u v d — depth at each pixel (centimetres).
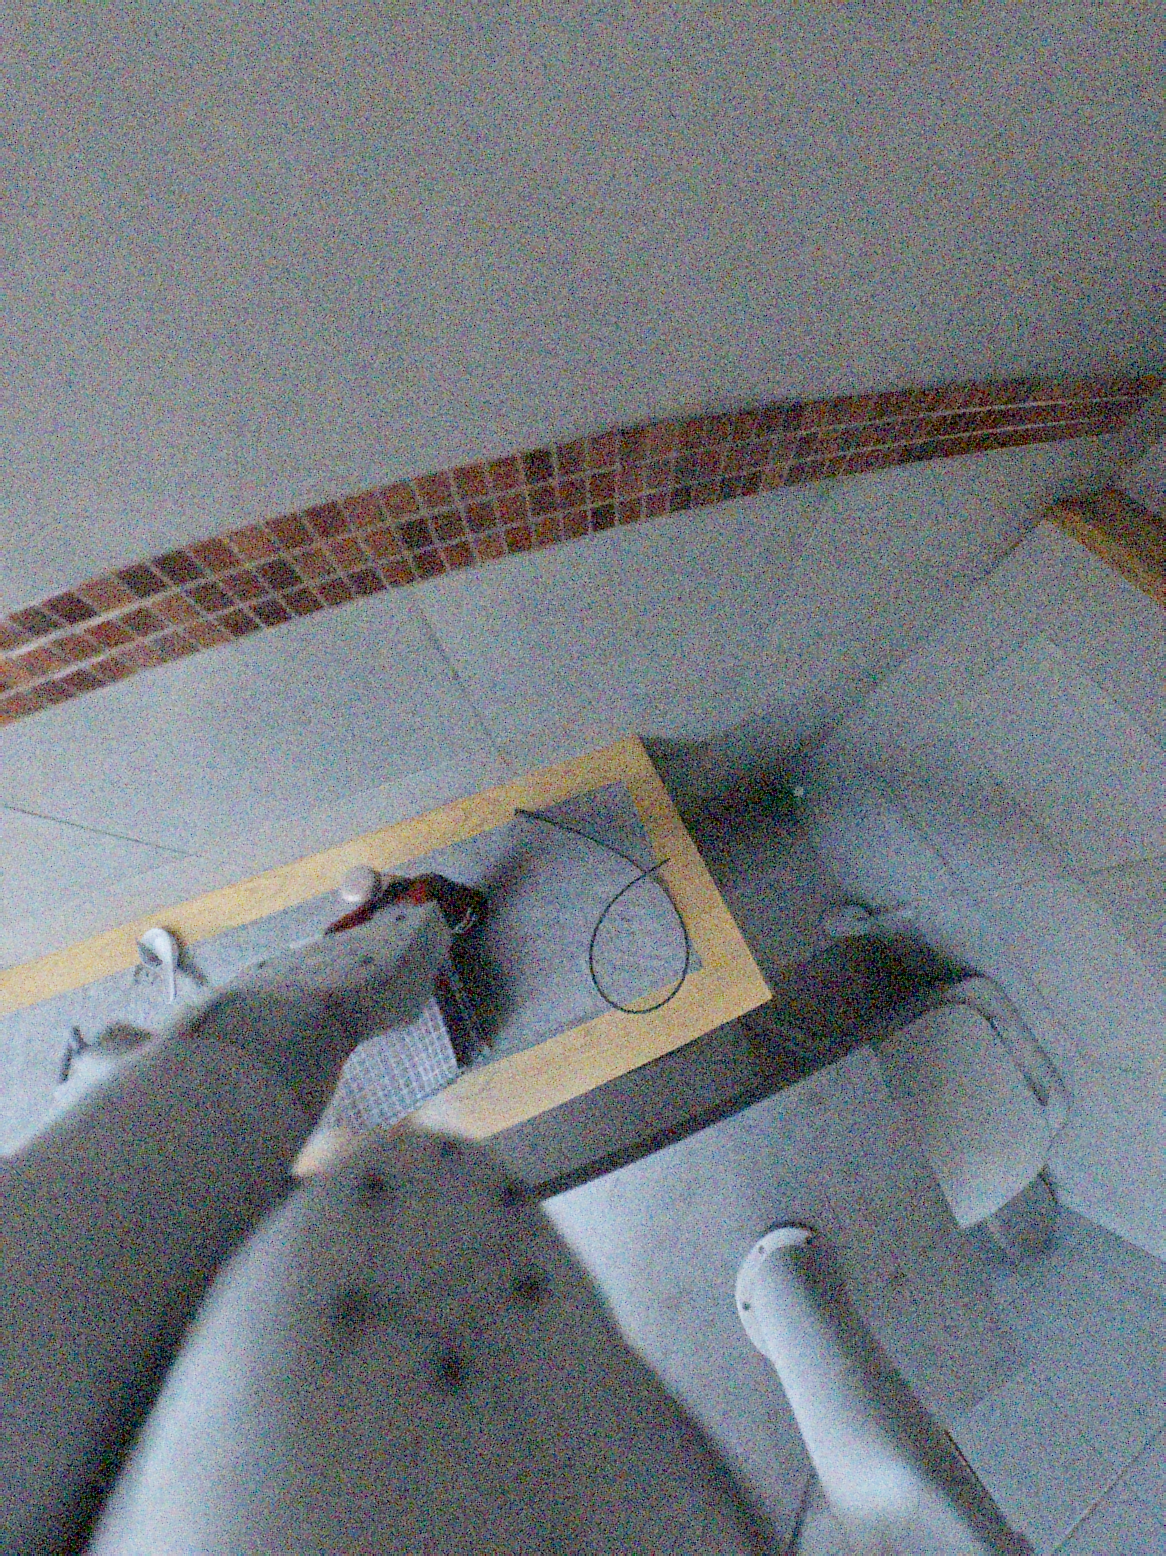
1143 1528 42.7
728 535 34.7
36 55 8.5
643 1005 46.2
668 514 30.7
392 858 54.8
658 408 24.1
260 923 50.8
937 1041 77.2
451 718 42.1
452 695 39.1
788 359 23.9
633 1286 37.6
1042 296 24.4
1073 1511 45.1
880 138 15.3
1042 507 49.7
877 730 97.5
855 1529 19.2
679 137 13.9
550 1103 41.9
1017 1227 74.9
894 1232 38.6
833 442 29.9
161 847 40.6
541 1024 45.4
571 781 59.7
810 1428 23.4
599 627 38.9
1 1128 39.5
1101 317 27.1
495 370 19.5
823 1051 51.0
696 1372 34.1
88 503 16.9
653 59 11.8
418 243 14.4
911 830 97.8
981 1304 35.1
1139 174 19.1
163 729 28.7
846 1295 32.6
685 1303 36.8
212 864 47.4
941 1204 39.5
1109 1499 44.8
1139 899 55.6
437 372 18.6
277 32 9.2
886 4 12.0
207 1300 8.1
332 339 16.0
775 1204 40.4
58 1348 5.7
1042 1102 72.1
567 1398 5.4
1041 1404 54.2
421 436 20.8
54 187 9.8
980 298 23.5
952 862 89.0
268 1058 12.7
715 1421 32.3
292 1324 5.1
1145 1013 58.3
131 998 46.4
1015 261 21.8
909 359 26.3
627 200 15.3
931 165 16.6
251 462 18.6
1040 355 29.0
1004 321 25.5
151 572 20.1
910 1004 89.5
